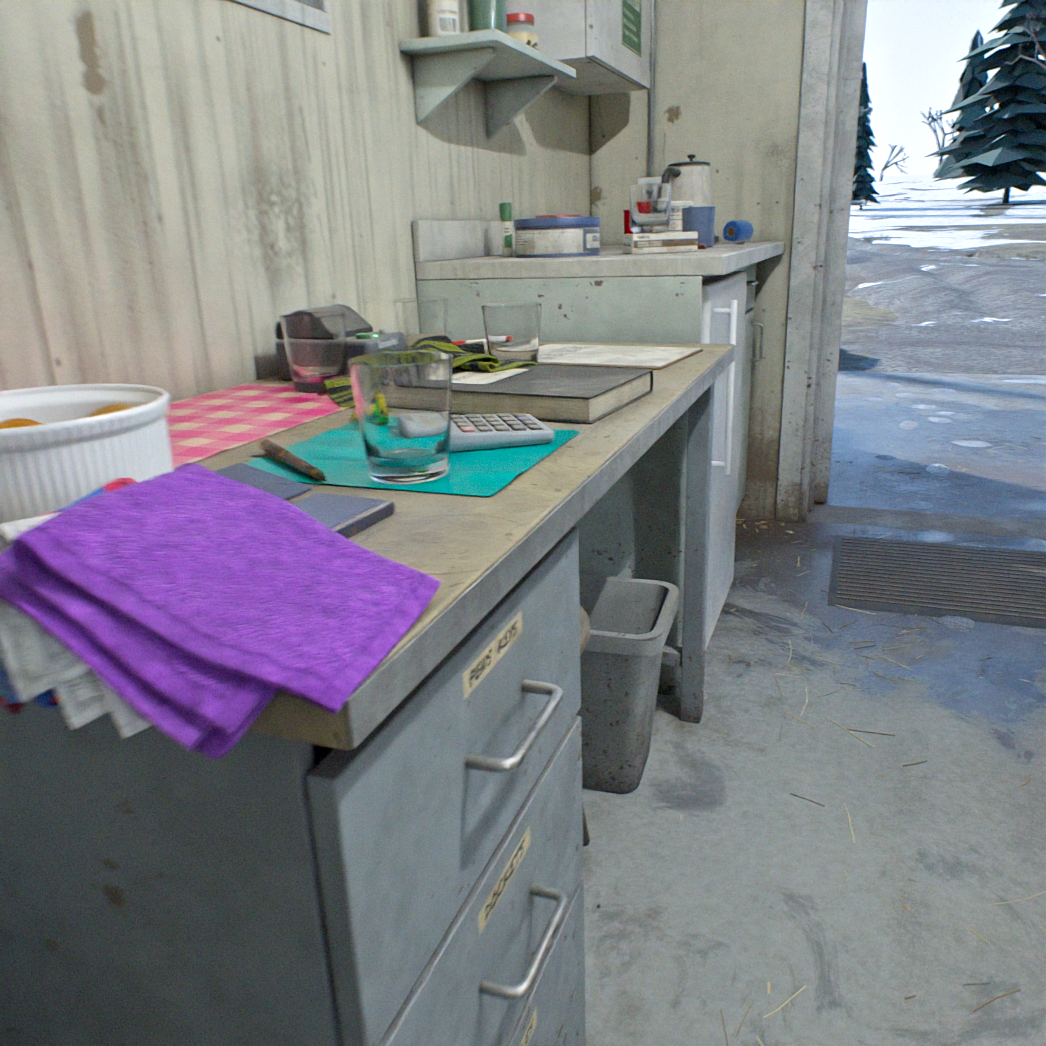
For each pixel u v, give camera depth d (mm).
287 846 466
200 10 1163
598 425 942
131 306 1095
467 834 614
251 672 403
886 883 1316
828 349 2916
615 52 2169
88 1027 592
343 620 446
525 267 1686
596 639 1411
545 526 651
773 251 2349
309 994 498
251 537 477
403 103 1676
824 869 1349
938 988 1134
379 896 497
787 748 1663
